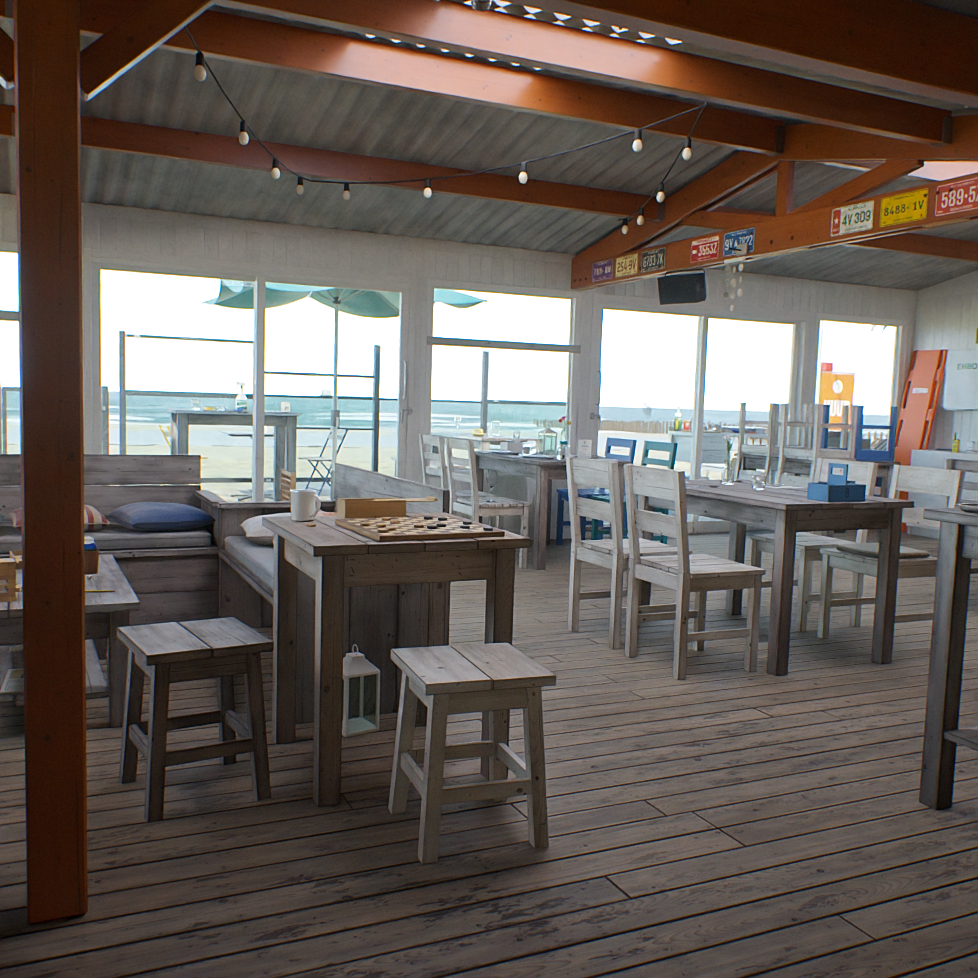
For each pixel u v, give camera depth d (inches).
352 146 232.37
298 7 133.25
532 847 99.29
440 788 95.38
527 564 273.86
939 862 98.80
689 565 160.50
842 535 360.63
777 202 232.93
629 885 92.04
